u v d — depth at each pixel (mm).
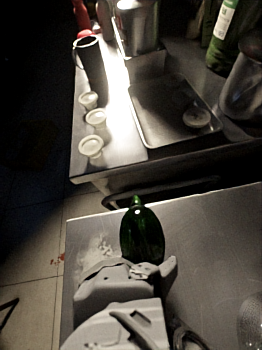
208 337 181
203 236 235
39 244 1076
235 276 205
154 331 71
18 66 2763
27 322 863
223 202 256
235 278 204
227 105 332
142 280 107
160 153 326
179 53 530
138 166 333
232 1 321
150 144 341
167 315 196
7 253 1077
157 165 345
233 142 314
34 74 2494
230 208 250
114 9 505
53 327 836
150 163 329
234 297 195
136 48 393
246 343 160
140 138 357
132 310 86
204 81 430
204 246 228
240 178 623
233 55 382
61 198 1239
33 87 2272
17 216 1215
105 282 104
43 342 810
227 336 179
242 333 169
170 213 260
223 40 375
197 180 396
